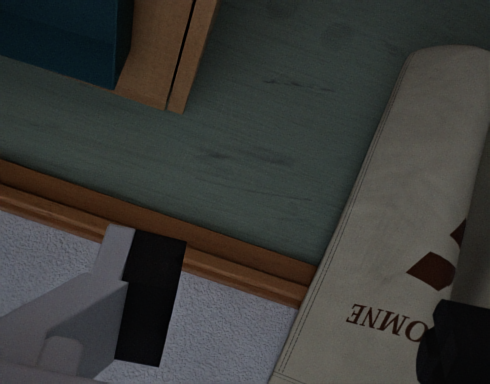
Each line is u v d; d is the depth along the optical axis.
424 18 1.077
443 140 0.863
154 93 0.877
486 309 0.156
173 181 0.915
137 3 0.752
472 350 0.145
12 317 0.125
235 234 0.905
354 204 0.897
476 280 0.865
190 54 0.801
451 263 0.826
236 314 0.871
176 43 0.789
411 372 0.786
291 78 0.999
